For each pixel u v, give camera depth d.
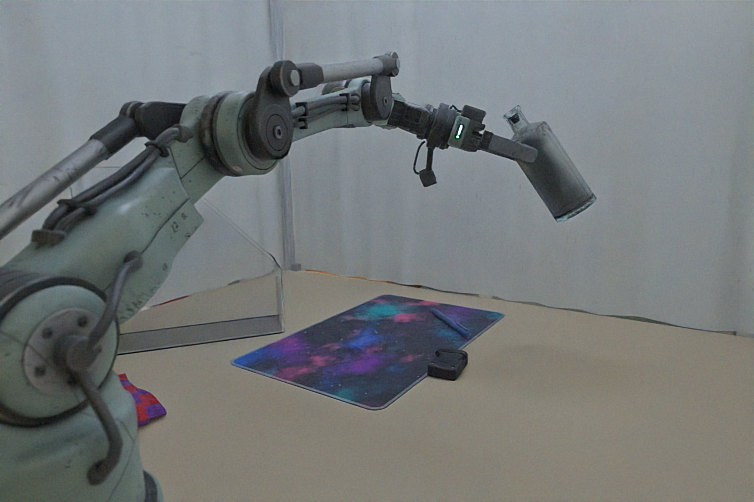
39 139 0.827
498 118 0.957
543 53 0.889
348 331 0.836
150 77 0.974
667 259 0.831
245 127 0.354
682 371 0.661
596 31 0.833
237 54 1.126
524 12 0.889
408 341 0.785
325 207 1.233
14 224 0.287
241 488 0.450
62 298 0.234
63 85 0.846
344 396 0.612
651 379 0.641
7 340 0.214
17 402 0.219
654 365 0.682
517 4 0.891
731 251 0.777
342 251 1.209
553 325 0.845
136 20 0.939
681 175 0.797
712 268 0.789
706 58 0.750
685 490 0.433
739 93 0.737
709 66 0.749
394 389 0.627
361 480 0.457
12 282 0.228
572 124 0.876
